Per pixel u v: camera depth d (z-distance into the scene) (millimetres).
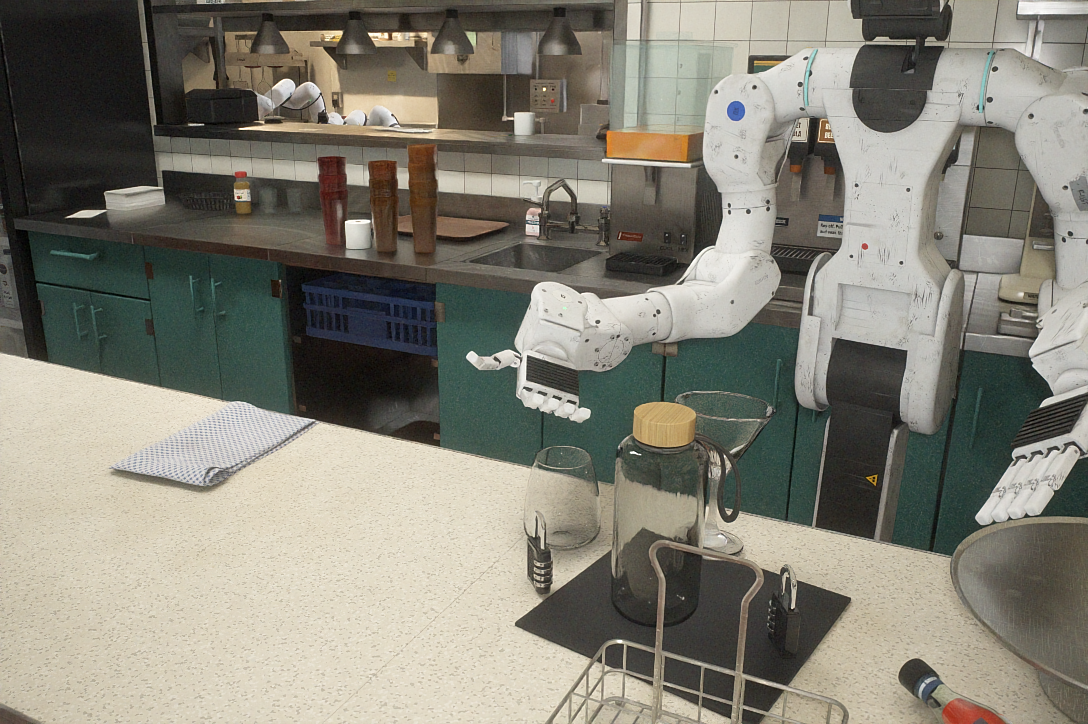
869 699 820
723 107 1402
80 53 3405
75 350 3358
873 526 1486
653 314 1390
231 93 3804
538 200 2955
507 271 2482
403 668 857
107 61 3513
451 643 895
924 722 791
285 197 3550
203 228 3072
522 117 3325
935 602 970
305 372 2988
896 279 1363
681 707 809
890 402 1424
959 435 2063
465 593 980
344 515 1145
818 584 1003
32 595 964
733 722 664
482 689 830
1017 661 874
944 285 1341
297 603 958
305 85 4783
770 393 2232
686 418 866
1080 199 1191
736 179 1440
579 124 5925
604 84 6151
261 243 2828
